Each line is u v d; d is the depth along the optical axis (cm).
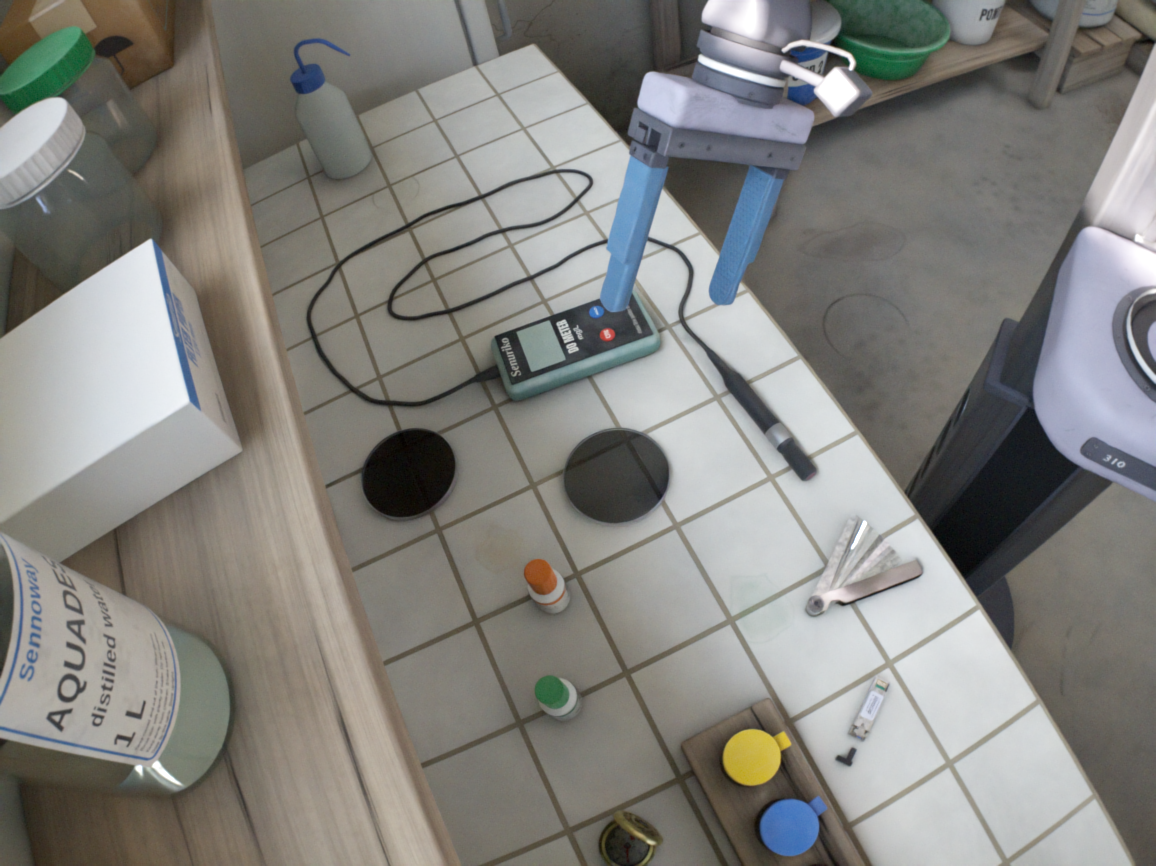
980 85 210.5
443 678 62.4
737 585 62.5
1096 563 133.5
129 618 23.4
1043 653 127.3
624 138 217.7
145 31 53.4
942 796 50.6
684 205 199.8
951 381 160.5
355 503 72.4
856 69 184.3
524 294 82.1
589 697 59.7
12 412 32.4
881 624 58.5
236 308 39.8
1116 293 49.1
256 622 30.2
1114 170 50.0
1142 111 44.4
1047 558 136.4
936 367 162.9
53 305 35.9
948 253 178.5
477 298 82.4
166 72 57.1
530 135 96.1
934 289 173.7
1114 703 118.9
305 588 30.7
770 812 46.6
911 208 187.8
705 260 80.6
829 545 62.8
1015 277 171.7
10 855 24.8
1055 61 184.4
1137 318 47.7
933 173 193.2
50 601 19.2
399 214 92.3
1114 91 202.7
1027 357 71.1
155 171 48.9
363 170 98.3
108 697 20.6
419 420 76.0
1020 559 102.7
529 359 73.8
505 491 70.5
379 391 78.7
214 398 34.3
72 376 32.7
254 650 29.6
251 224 44.9
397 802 25.7
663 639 61.2
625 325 74.0
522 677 61.4
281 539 32.0
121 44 53.1
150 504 33.9
